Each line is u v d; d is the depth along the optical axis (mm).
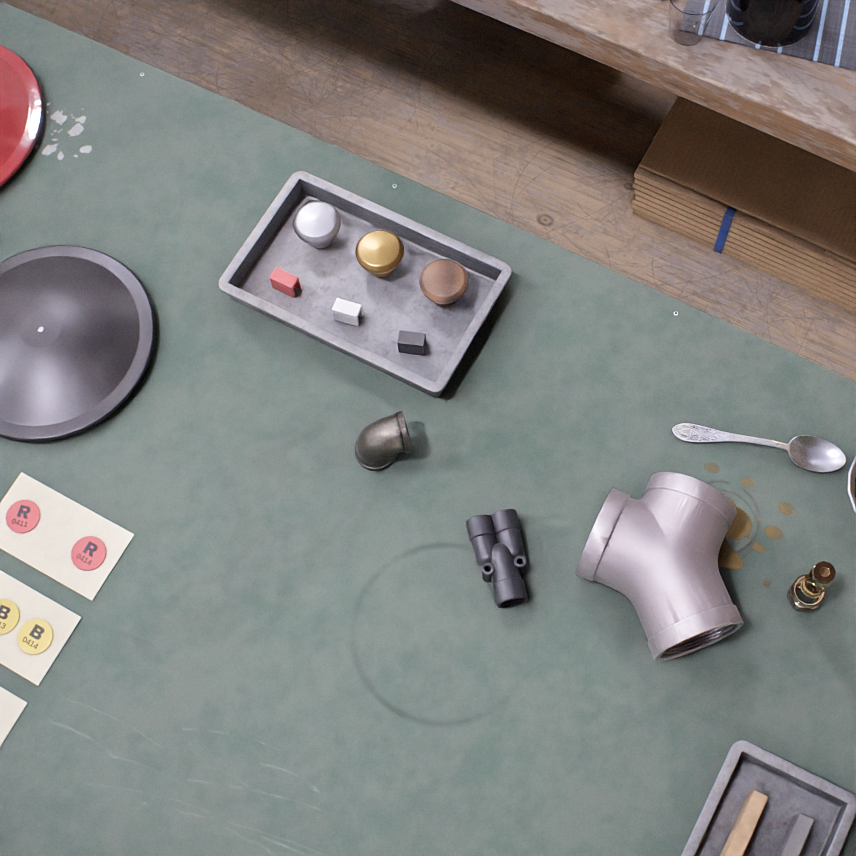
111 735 935
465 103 1854
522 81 1871
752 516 1009
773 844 908
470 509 1008
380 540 997
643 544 927
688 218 1730
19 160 1117
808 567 993
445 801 921
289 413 1038
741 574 990
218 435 1029
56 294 1049
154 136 1141
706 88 1184
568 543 998
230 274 1057
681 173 1679
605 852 908
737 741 940
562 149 1825
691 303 1731
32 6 1921
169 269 1088
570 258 1097
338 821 914
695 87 1190
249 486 1013
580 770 931
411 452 1026
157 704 944
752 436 1035
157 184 1121
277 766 928
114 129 1144
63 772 923
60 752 929
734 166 1684
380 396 1045
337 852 905
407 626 971
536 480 1018
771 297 1737
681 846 910
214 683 951
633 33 1193
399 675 956
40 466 1017
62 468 1016
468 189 1797
